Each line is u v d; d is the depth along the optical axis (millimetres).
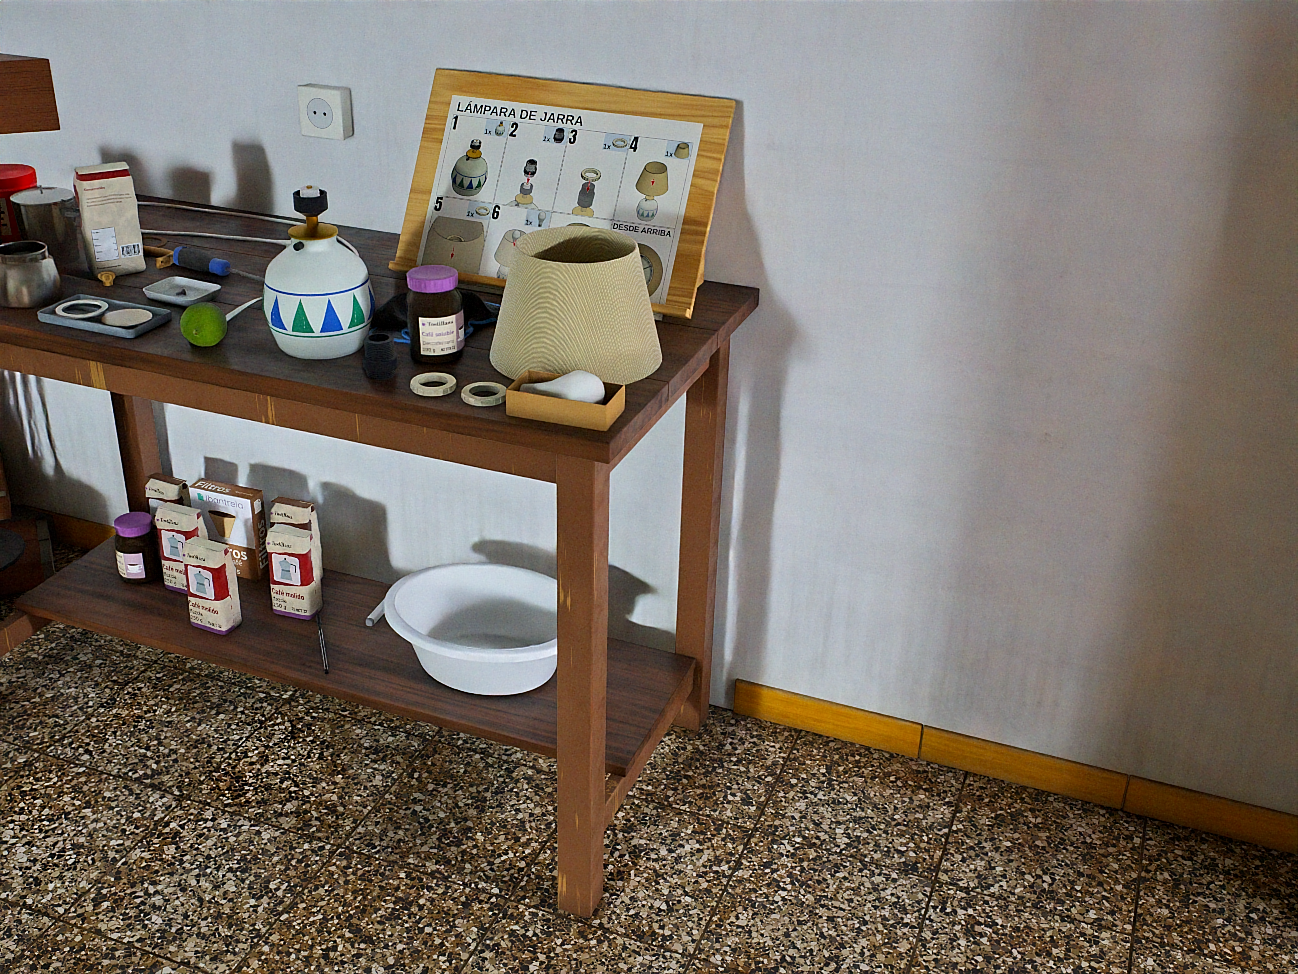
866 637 2485
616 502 2563
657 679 2466
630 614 2659
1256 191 1942
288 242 2389
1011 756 2468
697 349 2035
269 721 2600
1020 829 2385
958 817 2409
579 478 1833
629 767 2267
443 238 2261
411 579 2508
